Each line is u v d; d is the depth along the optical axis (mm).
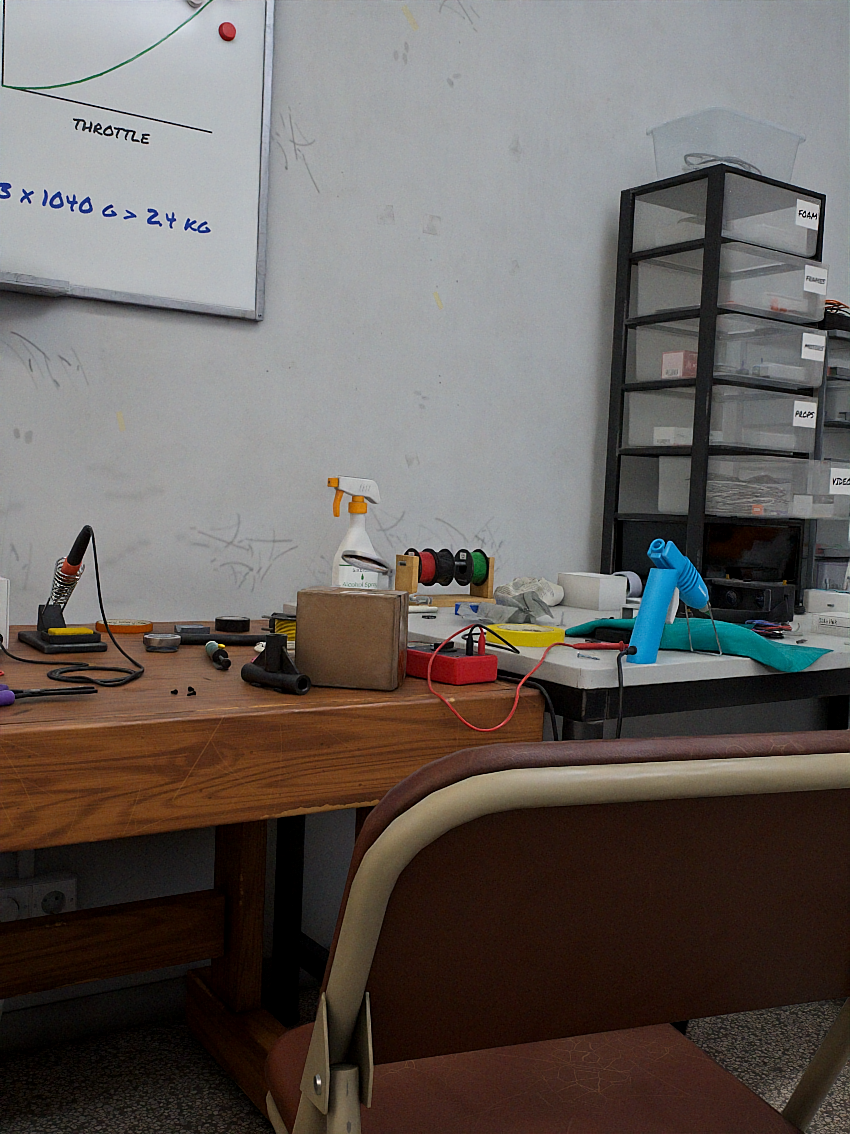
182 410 1952
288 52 2006
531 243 2325
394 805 626
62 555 1860
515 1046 993
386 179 2132
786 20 2677
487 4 2223
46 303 1816
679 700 1453
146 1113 1710
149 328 1910
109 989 1961
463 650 1444
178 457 1954
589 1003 749
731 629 1541
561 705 1390
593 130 2390
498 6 2238
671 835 679
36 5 1760
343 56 2065
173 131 1892
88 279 1835
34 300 1806
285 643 1291
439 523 2256
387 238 2143
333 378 2104
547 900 677
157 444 1932
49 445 1836
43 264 1795
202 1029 1886
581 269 2401
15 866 1858
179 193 1905
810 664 1568
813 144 2761
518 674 1459
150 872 1985
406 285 2173
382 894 617
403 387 2187
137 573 1931
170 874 2005
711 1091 931
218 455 1993
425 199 2181
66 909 1865
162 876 1997
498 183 2270
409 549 2061
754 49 2628
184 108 1899
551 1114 886
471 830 624
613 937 717
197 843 2028
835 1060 880
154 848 1985
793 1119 920
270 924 2120
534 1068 956
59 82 1787
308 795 1198
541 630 1617
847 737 719
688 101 2529
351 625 1310
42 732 1042
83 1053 1881
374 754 1238
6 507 1807
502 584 2352
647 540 2564
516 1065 960
